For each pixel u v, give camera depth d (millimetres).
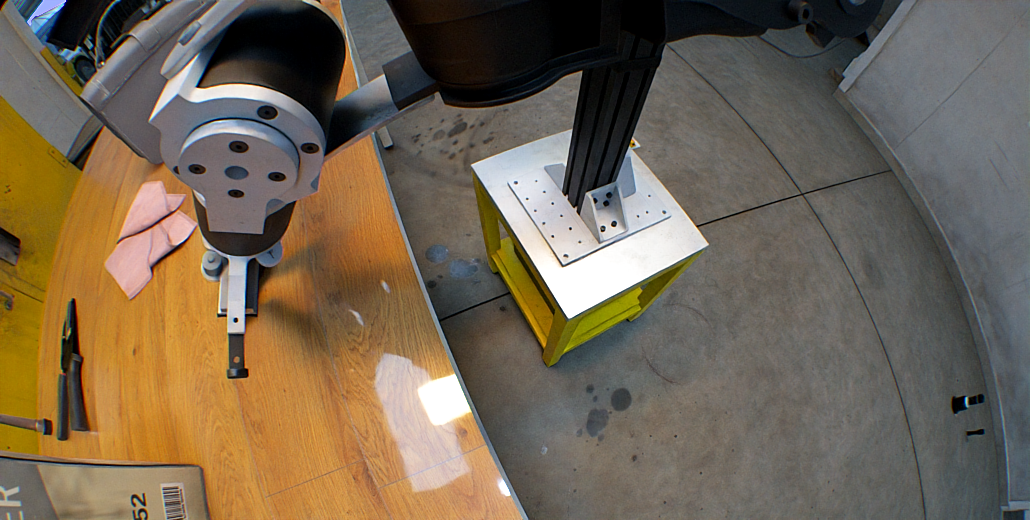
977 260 1041
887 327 1126
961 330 1183
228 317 135
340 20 367
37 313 213
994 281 939
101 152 309
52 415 170
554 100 1301
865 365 1069
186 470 178
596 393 996
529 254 576
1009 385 897
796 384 1033
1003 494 852
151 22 128
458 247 1092
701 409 997
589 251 572
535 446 950
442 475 217
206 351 226
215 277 141
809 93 1565
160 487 145
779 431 988
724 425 987
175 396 212
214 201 80
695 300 1088
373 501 209
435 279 1060
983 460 966
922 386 1064
